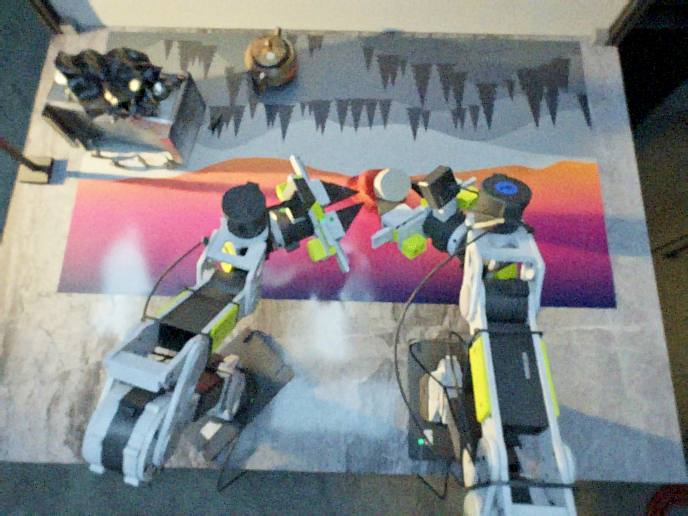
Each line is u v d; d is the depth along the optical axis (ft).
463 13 3.355
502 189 1.854
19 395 2.814
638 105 5.535
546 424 1.550
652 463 2.692
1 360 2.873
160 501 5.117
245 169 3.222
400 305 2.956
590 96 3.375
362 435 2.743
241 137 3.292
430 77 3.422
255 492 5.138
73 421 2.772
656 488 5.129
